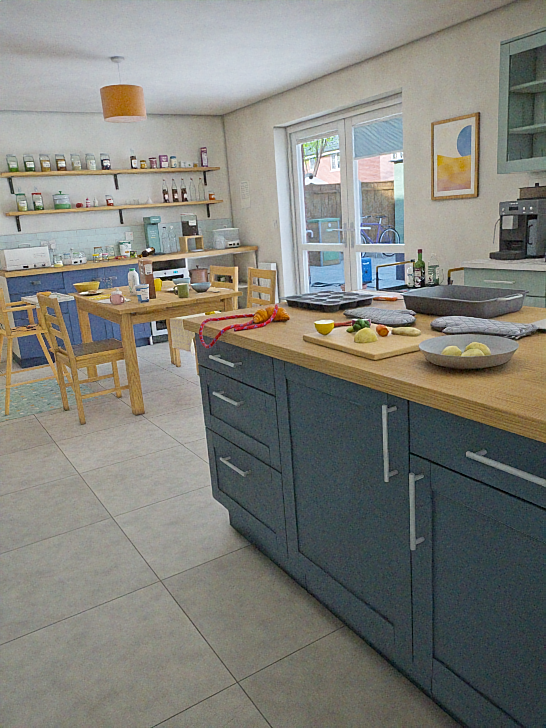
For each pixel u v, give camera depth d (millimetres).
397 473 1401
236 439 2145
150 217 6275
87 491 2955
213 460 2373
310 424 1703
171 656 1799
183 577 2188
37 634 1943
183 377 4936
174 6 3228
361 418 1490
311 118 5675
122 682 1713
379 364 1423
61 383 4228
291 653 1774
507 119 3430
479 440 1167
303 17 3575
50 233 6070
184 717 1577
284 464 1871
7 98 5160
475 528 1231
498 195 3945
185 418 3921
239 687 1662
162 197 6628
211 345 1999
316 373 1613
